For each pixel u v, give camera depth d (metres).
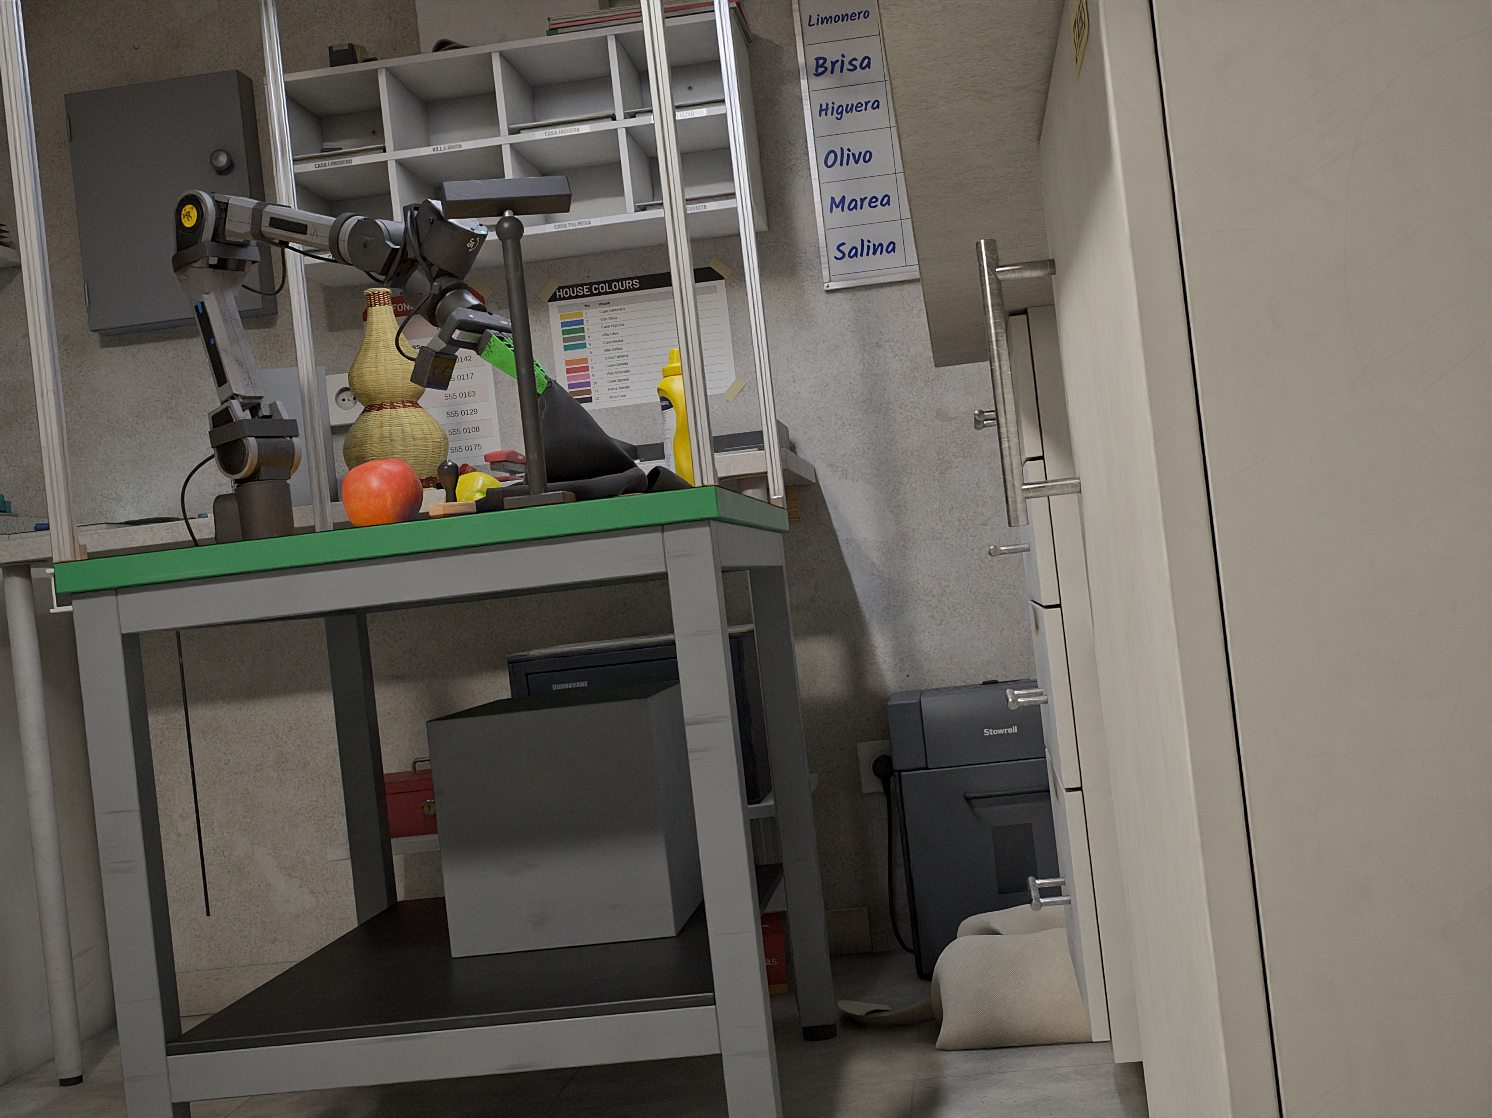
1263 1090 0.713
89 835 3.346
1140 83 0.720
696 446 1.884
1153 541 0.750
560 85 3.298
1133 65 0.720
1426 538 0.706
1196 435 0.717
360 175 3.167
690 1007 1.892
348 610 2.694
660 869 2.221
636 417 3.289
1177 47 0.716
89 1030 3.265
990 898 2.952
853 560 3.249
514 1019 1.908
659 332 3.284
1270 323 0.712
